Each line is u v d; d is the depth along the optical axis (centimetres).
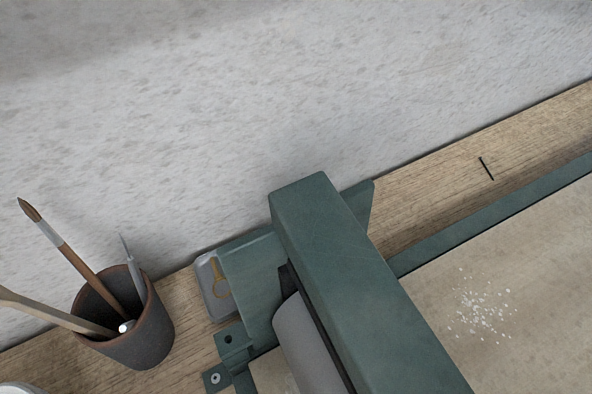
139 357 36.0
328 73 39.2
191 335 41.9
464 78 51.0
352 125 46.6
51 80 27.4
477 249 41.6
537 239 42.0
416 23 40.3
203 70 32.4
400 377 15.7
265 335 34.9
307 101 40.5
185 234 45.6
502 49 50.7
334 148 48.0
